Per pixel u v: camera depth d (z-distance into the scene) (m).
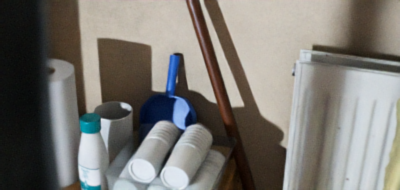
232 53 1.171
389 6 1.032
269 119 1.213
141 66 1.249
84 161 1.052
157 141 1.054
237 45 1.160
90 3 1.218
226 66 1.188
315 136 1.079
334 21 1.077
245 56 1.165
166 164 1.003
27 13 0.079
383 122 1.025
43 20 0.084
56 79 1.015
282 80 1.164
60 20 1.259
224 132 1.261
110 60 1.266
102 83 1.300
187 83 1.234
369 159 1.071
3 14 0.077
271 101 1.193
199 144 1.053
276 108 1.197
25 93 0.085
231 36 1.155
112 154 1.156
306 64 1.021
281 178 1.270
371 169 1.074
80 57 1.287
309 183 1.130
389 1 1.028
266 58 1.154
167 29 1.191
